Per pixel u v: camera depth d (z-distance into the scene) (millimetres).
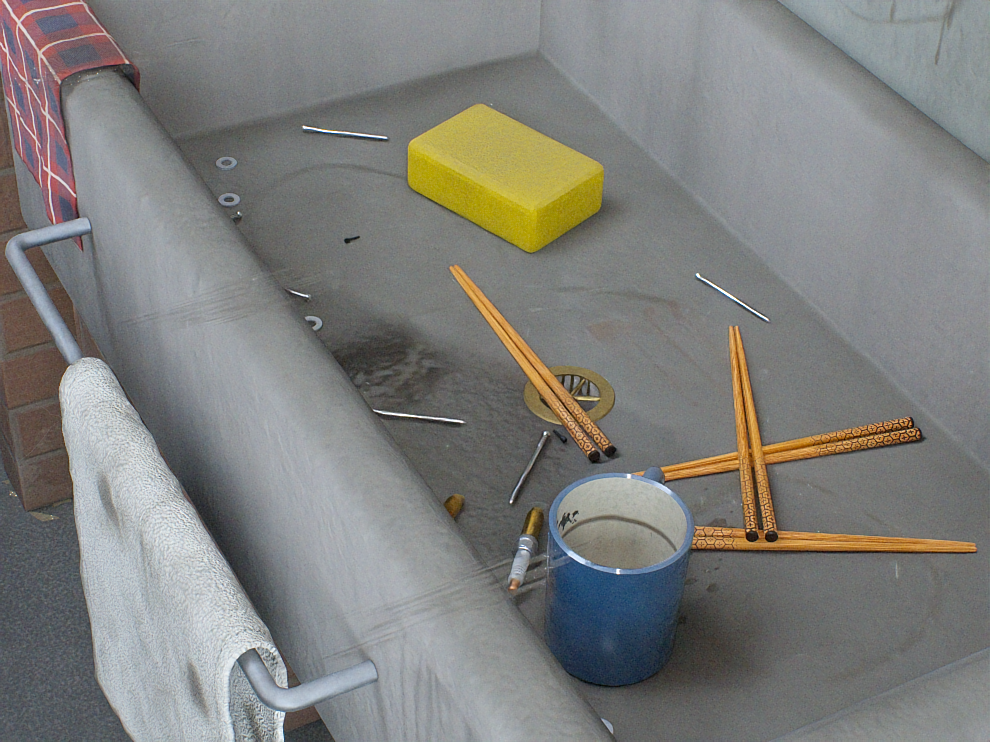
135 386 1293
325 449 976
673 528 1073
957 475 1229
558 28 1583
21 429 2071
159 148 1173
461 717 884
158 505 1053
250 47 1483
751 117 1362
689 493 1207
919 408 1276
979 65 1198
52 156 1301
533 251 1394
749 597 1139
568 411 1313
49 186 1320
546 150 1425
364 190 1455
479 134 1439
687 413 1267
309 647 1085
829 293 1336
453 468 1217
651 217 1441
